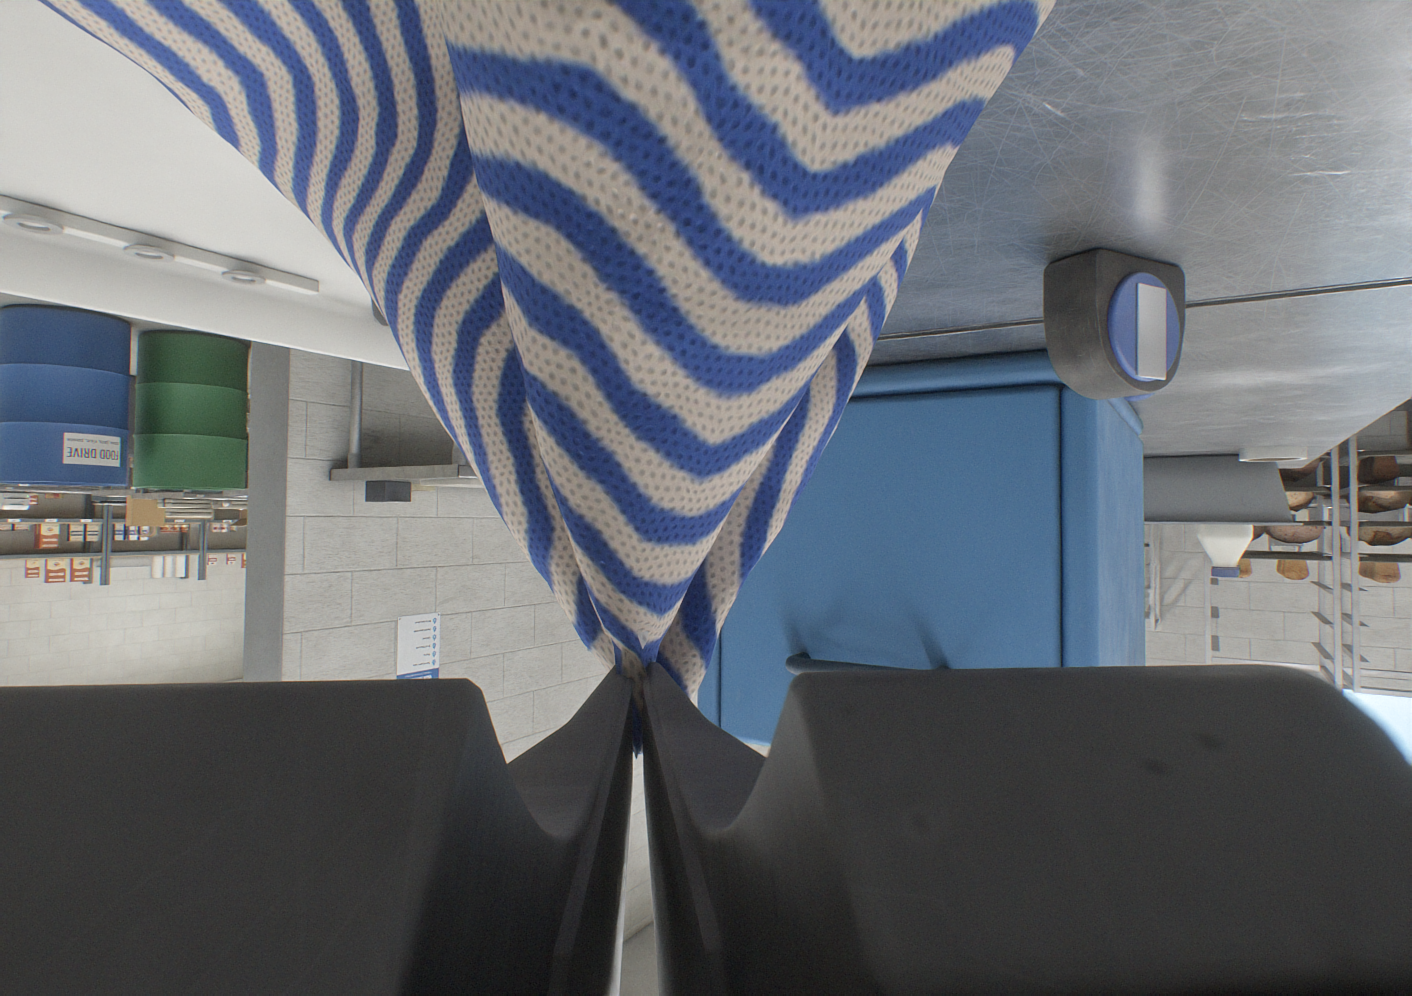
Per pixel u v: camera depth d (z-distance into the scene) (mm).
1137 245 404
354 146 162
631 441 108
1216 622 6262
